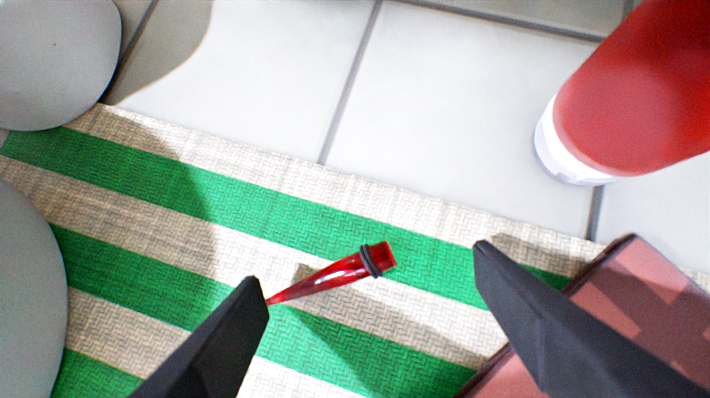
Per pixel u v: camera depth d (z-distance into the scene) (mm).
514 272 78
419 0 153
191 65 152
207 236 130
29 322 111
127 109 149
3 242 112
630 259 108
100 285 128
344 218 128
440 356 115
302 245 127
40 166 142
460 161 133
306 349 118
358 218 128
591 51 141
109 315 125
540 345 64
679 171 126
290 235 128
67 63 130
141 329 123
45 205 138
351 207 129
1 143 149
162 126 143
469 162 133
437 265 122
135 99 150
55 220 136
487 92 139
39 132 147
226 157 138
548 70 140
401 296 120
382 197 129
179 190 136
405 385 113
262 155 137
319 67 148
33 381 112
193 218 132
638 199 125
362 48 149
